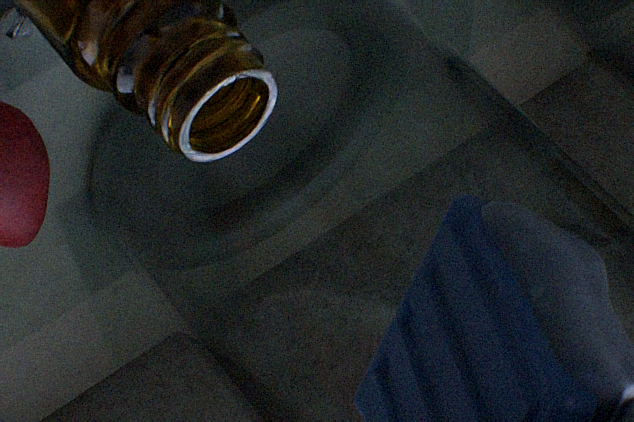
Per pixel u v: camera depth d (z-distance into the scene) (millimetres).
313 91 303
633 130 389
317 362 350
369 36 302
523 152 386
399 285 363
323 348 353
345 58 302
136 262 307
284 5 272
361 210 377
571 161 384
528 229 99
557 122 392
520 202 376
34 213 227
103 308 312
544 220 103
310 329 356
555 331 87
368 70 313
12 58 231
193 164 293
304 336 355
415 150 359
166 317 335
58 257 284
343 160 336
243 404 344
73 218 278
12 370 305
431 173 383
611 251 366
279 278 365
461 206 102
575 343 86
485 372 89
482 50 343
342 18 290
